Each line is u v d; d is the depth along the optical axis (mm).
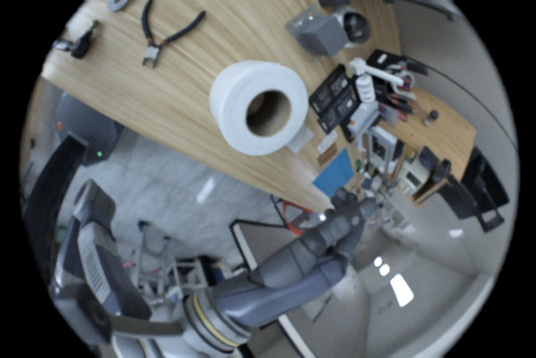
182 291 1561
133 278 795
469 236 411
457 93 226
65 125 239
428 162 307
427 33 168
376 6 196
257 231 2076
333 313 1510
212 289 97
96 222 127
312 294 82
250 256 1617
